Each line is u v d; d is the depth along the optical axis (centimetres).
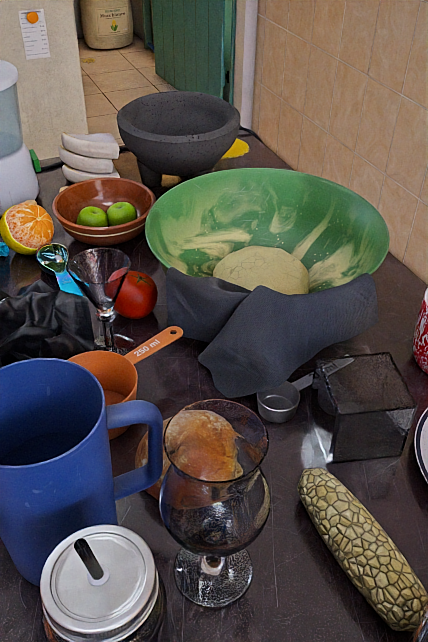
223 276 81.0
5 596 52.9
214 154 97.9
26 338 72.6
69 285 83.6
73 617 38.0
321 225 88.5
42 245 88.9
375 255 76.8
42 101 202.5
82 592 39.2
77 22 439.0
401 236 236.2
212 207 89.1
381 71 222.3
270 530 58.0
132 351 68.0
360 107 238.6
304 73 267.5
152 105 107.0
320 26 248.4
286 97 286.0
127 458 63.9
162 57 373.6
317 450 65.1
